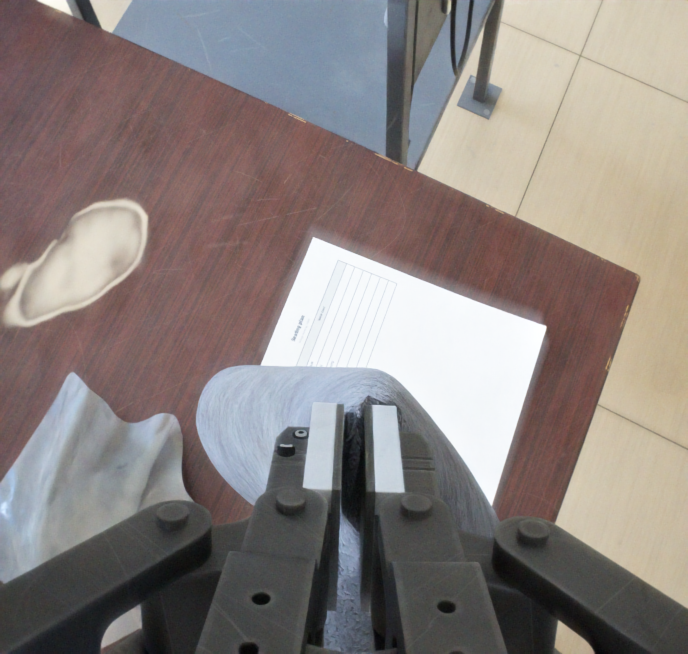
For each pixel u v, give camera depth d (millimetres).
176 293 700
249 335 686
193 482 650
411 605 102
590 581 117
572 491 1378
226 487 648
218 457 335
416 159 1173
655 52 1640
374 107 1202
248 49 1240
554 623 126
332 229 713
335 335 682
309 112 1203
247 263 706
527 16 1675
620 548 1347
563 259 698
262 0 1268
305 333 682
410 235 709
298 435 166
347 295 693
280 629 97
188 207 724
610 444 1400
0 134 754
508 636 125
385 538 125
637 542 1349
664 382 1431
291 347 679
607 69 1631
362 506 159
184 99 759
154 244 714
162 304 697
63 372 681
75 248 715
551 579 117
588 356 671
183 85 764
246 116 751
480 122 1601
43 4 799
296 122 747
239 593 103
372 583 137
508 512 635
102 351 686
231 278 702
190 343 685
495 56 1647
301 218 717
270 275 702
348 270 700
